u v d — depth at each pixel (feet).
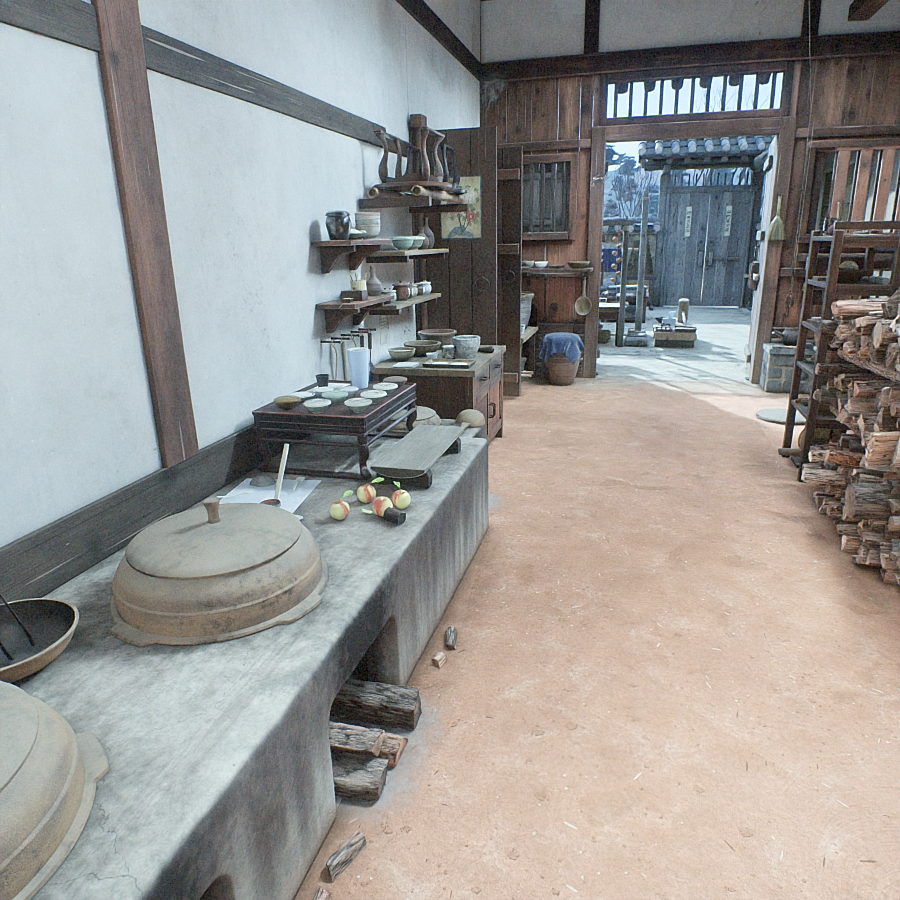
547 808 4.972
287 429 7.979
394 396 8.741
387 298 10.902
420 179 10.916
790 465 12.291
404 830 4.811
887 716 5.798
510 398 18.007
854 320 9.291
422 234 12.937
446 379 11.635
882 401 7.968
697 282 40.132
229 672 4.380
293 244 9.084
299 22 8.801
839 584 8.053
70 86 5.345
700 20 16.866
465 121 17.454
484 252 13.813
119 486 6.218
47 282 5.285
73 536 5.644
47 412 5.374
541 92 18.511
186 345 7.035
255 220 8.140
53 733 3.333
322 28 9.432
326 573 5.619
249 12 7.682
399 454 7.892
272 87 8.217
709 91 17.357
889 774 5.161
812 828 4.711
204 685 4.252
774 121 17.007
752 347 19.500
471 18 17.370
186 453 7.045
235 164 7.652
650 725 5.804
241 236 7.876
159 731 3.844
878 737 5.556
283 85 8.465
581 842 4.674
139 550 5.053
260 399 8.536
